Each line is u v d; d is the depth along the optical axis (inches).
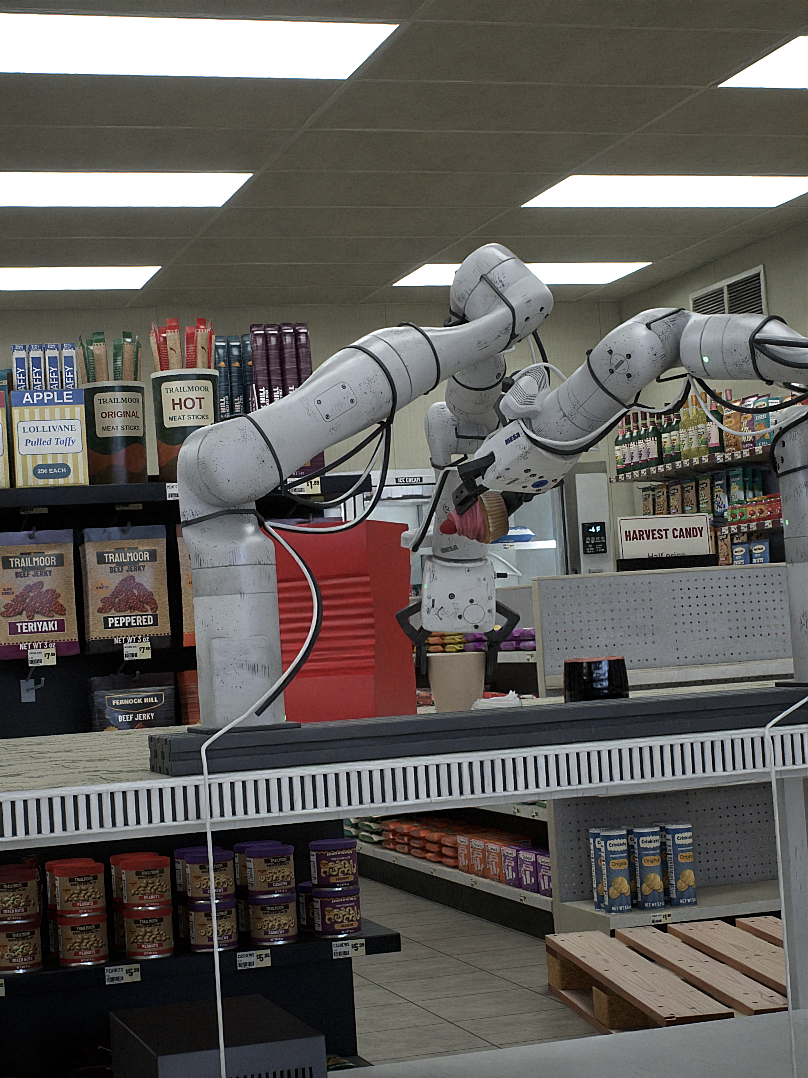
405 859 289.69
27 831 80.53
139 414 148.06
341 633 116.93
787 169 318.18
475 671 109.22
